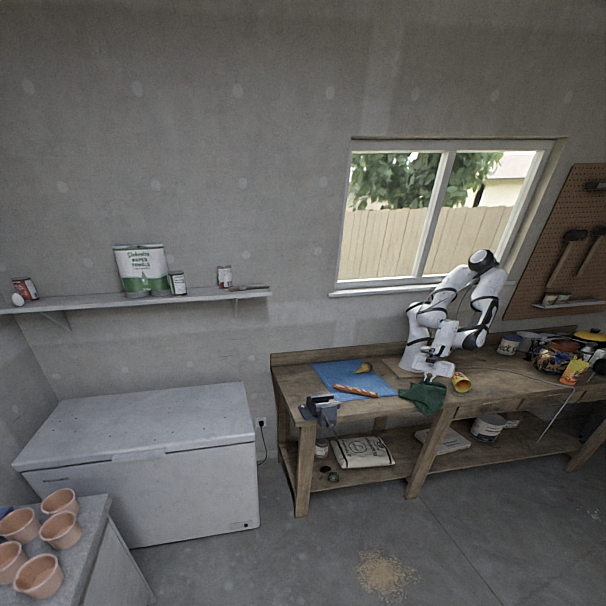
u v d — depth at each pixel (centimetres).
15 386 145.9
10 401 141.3
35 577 79.2
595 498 201.7
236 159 129.9
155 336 169.1
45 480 134.3
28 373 156.8
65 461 129.5
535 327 211.4
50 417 155.2
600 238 173.6
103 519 98.0
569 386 157.9
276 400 210.1
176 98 116.1
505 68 127.5
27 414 152.2
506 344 192.0
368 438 215.4
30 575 77.8
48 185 124.5
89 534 90.9
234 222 143.4
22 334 155.7
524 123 140.0
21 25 100.1
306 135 129.2
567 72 131.8
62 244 137.0
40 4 98.3
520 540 177.8
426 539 180.1
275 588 158.9
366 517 194.3
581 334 190.3
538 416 271.5
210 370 187.6
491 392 156.2
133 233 139.1
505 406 165.7
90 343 165.2
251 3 105.7
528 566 164.8
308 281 165.7
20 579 74.8
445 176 152.4
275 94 120.1
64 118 114.2
